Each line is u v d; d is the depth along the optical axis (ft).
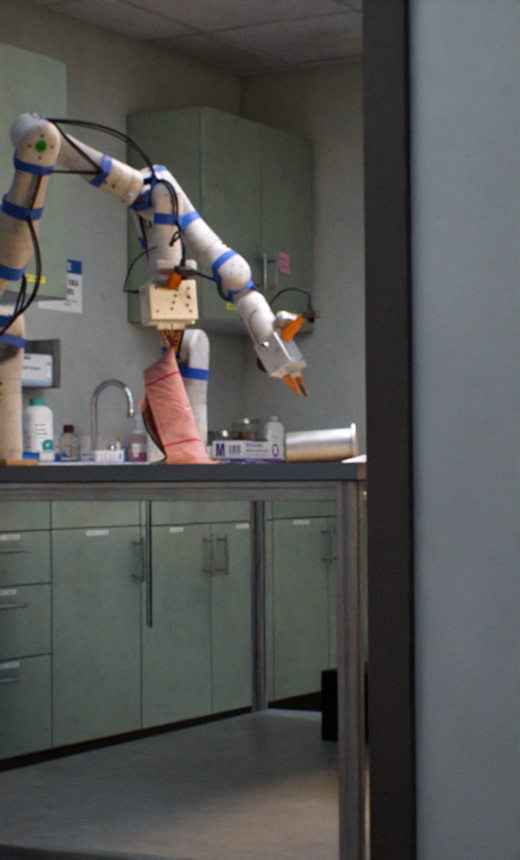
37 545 17.276
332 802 12.036
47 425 18.307
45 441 18.286
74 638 17.750
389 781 6.437
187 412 13.045
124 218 22.003
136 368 22.172
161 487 10.432
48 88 18.962
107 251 21.694
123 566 18.470
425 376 6.428
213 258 14.841
